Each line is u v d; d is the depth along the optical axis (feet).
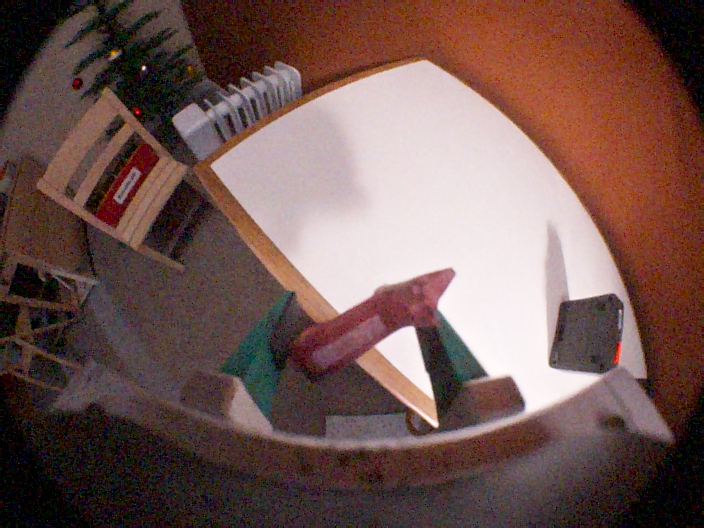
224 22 1.692
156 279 2.850
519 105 0.817
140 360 2.438
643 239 0.532
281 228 0.571
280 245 0.559
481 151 0.738
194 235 3.123
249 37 1.770
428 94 0.804
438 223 0.623
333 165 0.638
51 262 1.317
